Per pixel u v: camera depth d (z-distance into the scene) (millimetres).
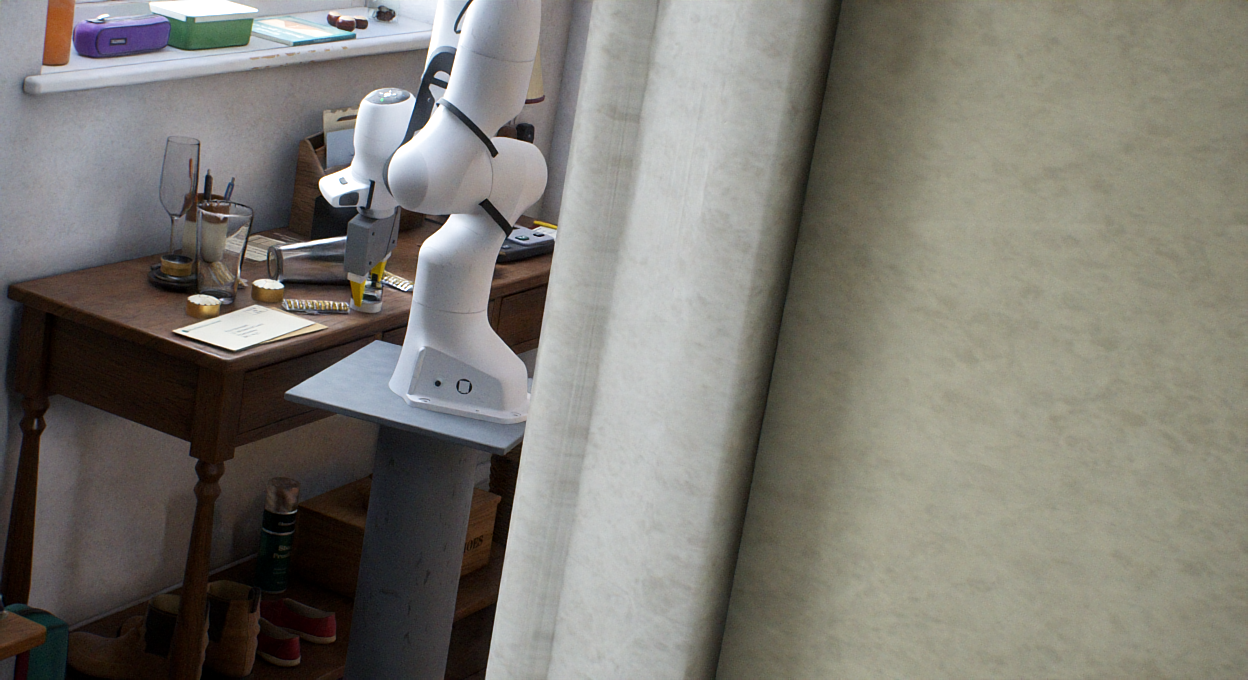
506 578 759
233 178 4119
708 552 717
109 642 4033
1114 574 678
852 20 689
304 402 3633
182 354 3710
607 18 710
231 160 4292
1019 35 666
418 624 3780
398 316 4043
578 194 724
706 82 696
